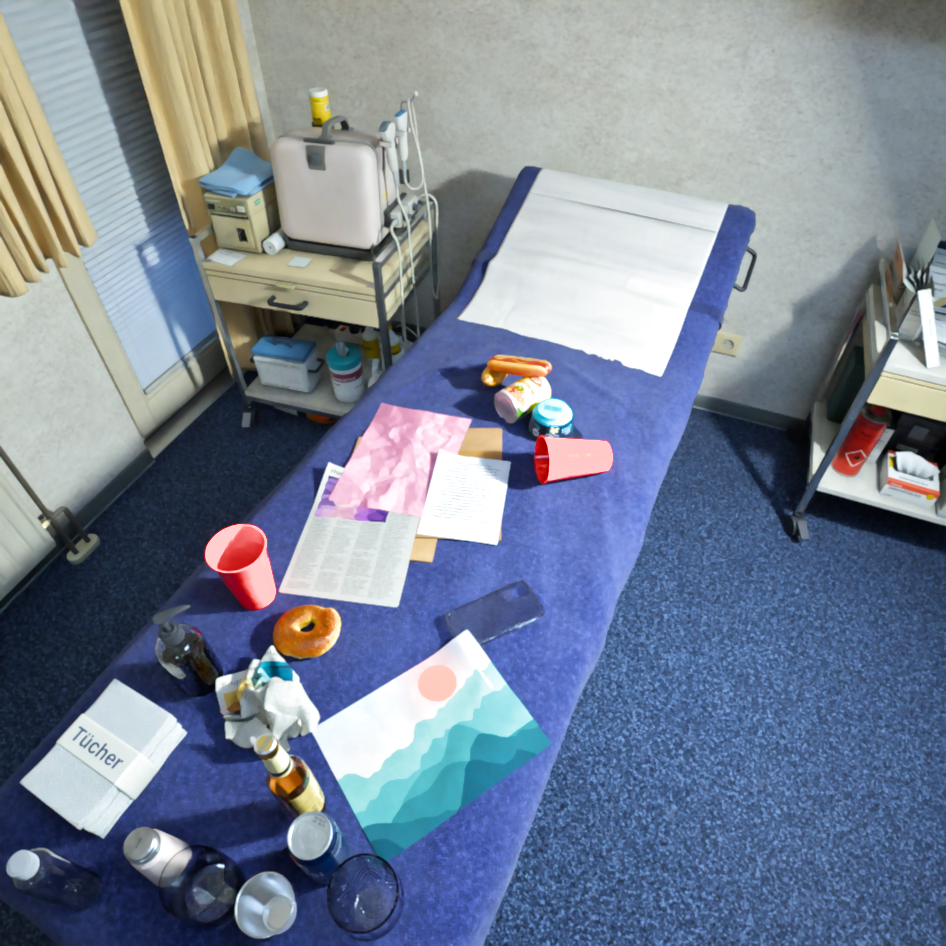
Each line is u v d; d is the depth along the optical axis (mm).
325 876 737
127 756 816
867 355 1704
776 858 1346
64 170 1457
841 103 1582
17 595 1811
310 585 1085
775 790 1447
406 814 833
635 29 1651
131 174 1894
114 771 802
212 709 929
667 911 1281
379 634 1018
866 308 1759
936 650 1689
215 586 1082
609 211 1735
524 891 1311
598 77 1768
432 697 946
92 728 841
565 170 1990
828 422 2027
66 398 1810
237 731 897
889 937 1234
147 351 2159
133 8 1527
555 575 1101
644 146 1849
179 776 861
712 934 1250
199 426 2328
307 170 1704
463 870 787
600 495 1221
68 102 1641
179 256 2181
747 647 1705
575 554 1129
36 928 1243
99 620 1761
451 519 1177
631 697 1611
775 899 1291
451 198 2210
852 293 1897
